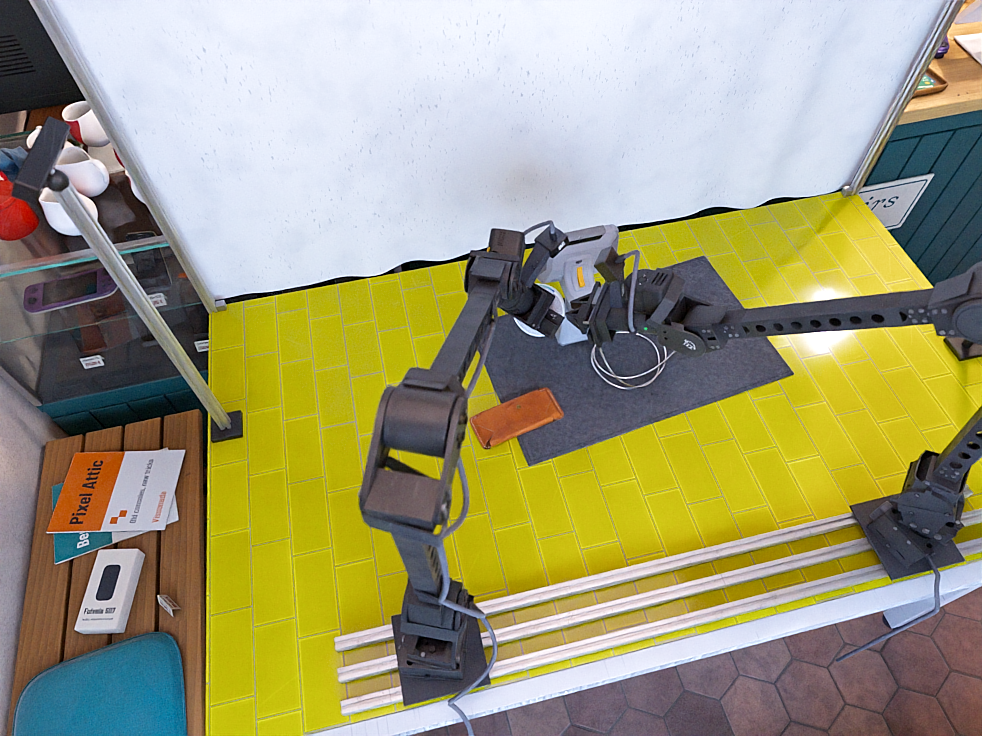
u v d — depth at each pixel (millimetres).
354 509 1236
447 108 1265
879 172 1802
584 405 1348
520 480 1262
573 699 1757
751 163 1560
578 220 1586
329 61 1137
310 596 1147
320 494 1254
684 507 1225
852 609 1119
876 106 1496
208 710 1049
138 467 1644
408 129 1294
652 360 1408
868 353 1412
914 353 1410
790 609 1119
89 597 1435
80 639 1425
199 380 1191
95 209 1413
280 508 1240
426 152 1337
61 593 1481
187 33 1049
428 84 1216
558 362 1410
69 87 1667
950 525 1075
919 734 1694
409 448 670
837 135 1544
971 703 1731
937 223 2068
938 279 2351
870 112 1506
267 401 1374
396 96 1234
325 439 1321
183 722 1319
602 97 1319
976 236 2185
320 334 1470
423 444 661
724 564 1164
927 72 1688
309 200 1367
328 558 1184
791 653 1811
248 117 1180
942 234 2125
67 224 1373
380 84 1207
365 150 1297
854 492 1235
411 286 1544
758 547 1165
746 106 1434
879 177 1819
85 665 1366
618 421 1326
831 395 1355
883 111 1524
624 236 1622
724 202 1664
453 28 1142
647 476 1262
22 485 1612
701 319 1046
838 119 1508
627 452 1291
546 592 1127
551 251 1111
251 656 1094
